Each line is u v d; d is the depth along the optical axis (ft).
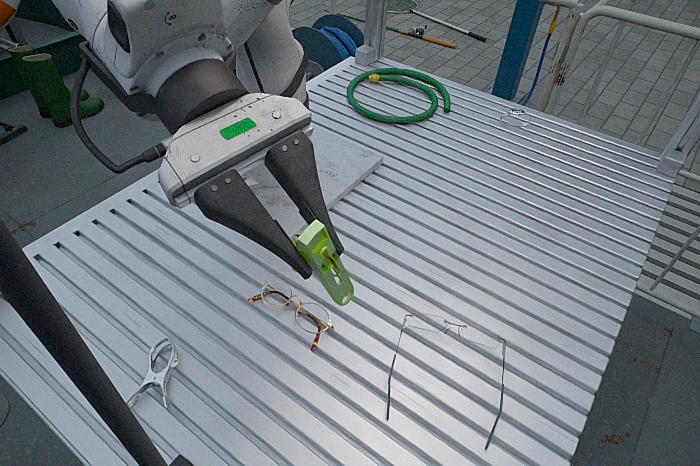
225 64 1.109
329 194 2.723
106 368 1.973
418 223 2.690
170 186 0.993
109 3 0.888
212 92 1.029
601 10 4.304
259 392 1.921
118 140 7.990
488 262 2.466
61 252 2.414
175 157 1.010
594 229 2.670
